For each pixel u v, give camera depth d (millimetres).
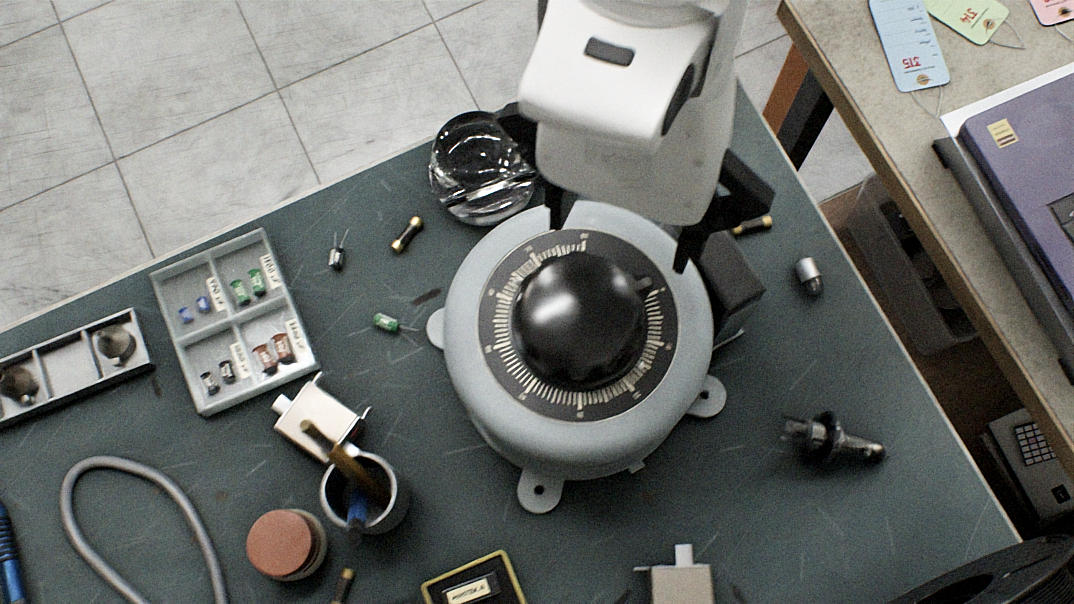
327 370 815
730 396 802
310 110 1746
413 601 764
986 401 1339
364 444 798
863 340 813
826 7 920
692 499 781
